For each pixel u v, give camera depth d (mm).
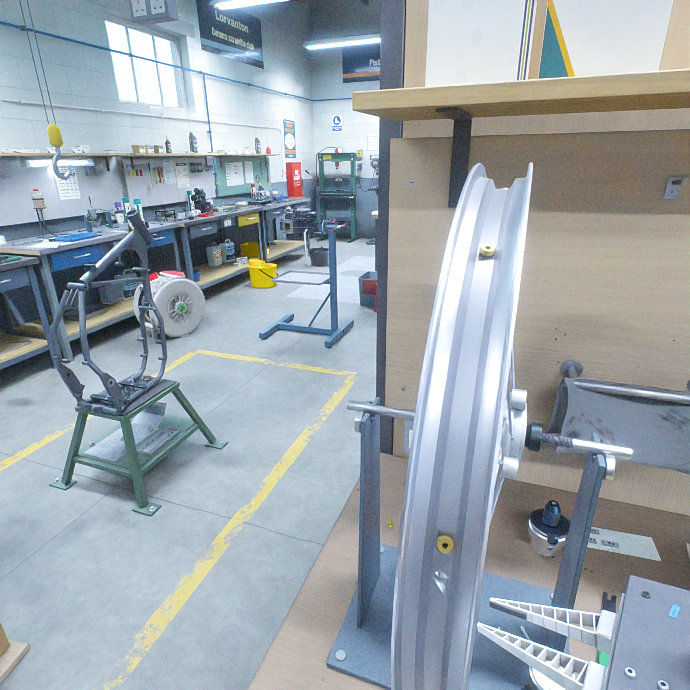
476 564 267
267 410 2902
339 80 8135
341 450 2492
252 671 1424
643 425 751
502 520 842
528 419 871
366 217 8856
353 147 8467
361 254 7530
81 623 1582
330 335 4112
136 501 2145
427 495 276
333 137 8529
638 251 709
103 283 2026
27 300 3904
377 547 684
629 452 467
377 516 659
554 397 838
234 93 6229
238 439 2607
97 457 2205
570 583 520
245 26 6269
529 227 751
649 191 677
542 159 710
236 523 2003
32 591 1703
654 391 714
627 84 492
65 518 2050
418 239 822
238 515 2048
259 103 6821
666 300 719
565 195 716
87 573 1774
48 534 1963
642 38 524
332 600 695
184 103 5540
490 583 709
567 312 777
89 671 1432
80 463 2201
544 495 902
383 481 949
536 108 615
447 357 286
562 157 700
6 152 3518
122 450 2208
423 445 278
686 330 725
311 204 8910
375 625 649
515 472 460
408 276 853
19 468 2392
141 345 3964
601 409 759
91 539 1933
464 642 283
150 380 2378
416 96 568
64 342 3591
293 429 2693
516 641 368
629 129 690
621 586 710
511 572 737
